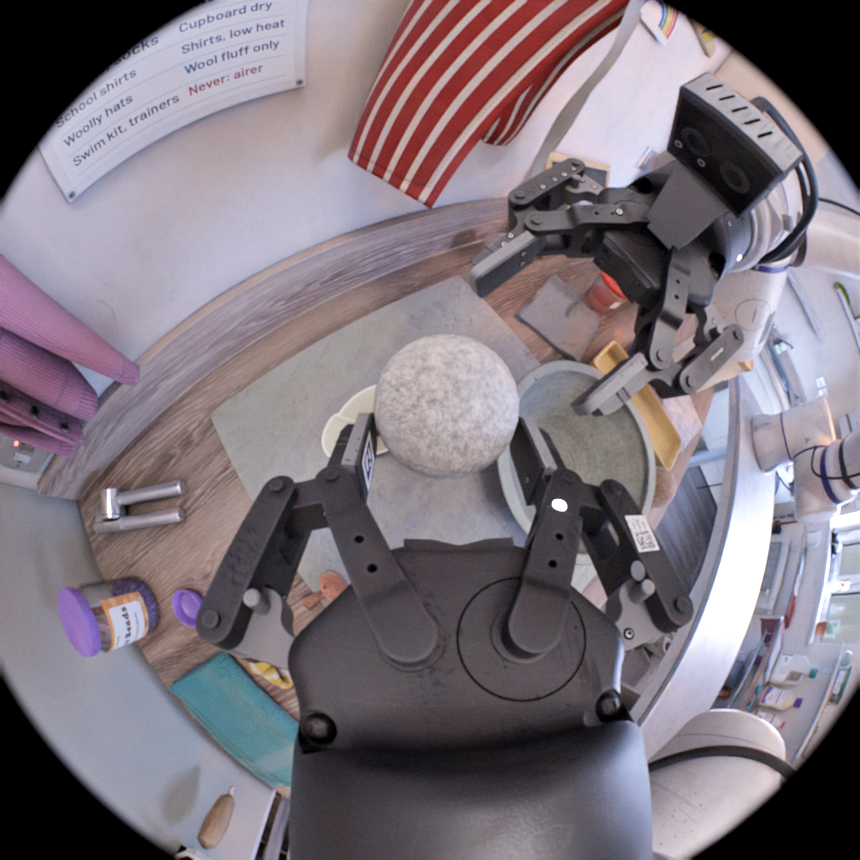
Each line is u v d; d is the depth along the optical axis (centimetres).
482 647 5.2
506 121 21.4
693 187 5.2
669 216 7.3
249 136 11.5
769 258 7.9
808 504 26.9
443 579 6.6
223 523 27.0
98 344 13.0
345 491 8.6
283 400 31.8
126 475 24.8
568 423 36.2
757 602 75.2
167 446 27.4
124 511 22.7
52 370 8.7
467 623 5.6
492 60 7.6
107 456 23.3
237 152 12.2
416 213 32.9
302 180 19.3
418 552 7.2
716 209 5.0
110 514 20.1
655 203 7.4
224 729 17.3
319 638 5.1
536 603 5.2
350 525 7.0
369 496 31.0
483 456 10.9
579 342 41.8
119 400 20.6
